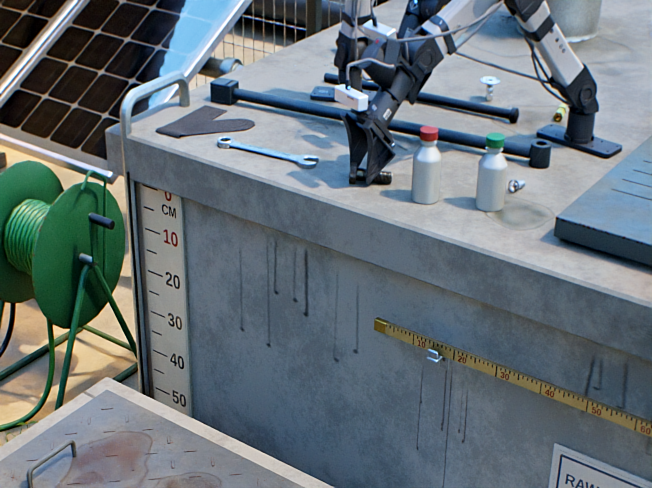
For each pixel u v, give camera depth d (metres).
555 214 2.319
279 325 2.668
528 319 2.225
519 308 2.193
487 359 2.289
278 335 2.683
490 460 2.421
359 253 2.393
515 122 2.730
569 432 2.265
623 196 2.259
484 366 2.289
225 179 2.557
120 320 3.668
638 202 2.236
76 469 2.578
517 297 2.186
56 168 5.234
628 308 2.046
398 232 2.307
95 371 3.821
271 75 3.042
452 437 2.463
